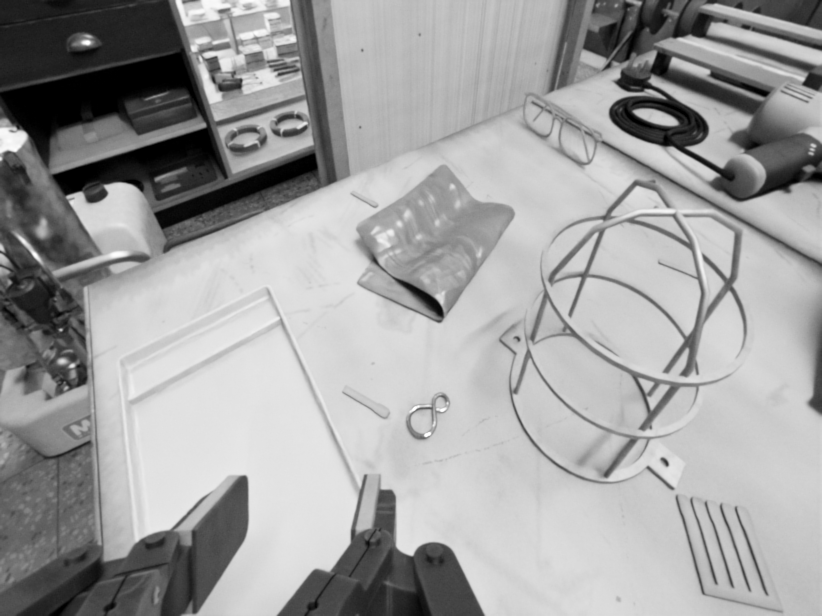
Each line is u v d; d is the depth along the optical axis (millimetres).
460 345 351
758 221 460
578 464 284
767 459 286
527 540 254
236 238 446
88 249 955
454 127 865
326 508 262
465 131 603
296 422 300
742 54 804
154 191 1733
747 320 217
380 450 291
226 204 1901
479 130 604
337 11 594
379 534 108
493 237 419
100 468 284
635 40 2670
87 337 359
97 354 347
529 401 316
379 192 501
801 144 477
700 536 255
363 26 629
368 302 384
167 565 99
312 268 414
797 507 265
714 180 514
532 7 821
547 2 839
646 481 277
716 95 680
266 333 354
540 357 342
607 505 267
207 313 376
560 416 308
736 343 351
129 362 331
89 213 1249
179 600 109
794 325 363
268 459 283
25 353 976
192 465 280
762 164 463
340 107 614
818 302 381
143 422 301
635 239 441
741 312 224
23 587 92
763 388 322
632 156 554
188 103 1669
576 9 851
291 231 453
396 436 298
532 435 294
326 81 579
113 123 1589
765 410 310
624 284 307
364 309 378
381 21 642
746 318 218
